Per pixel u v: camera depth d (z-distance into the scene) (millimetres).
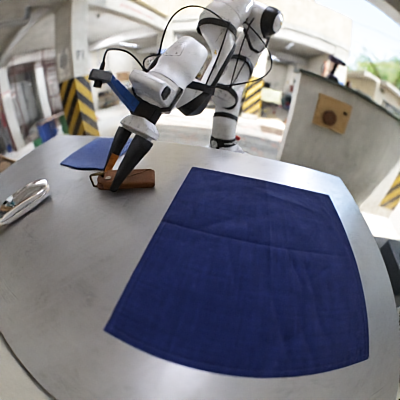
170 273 184
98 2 1084
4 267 130
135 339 118
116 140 313
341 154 1179
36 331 86
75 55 1252
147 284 170
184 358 107
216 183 332
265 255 205
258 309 148
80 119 1782
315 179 369
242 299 159
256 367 95
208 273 186
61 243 197
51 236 202
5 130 2394
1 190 277
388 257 212
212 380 89
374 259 171
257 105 3831
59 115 2647
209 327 134
